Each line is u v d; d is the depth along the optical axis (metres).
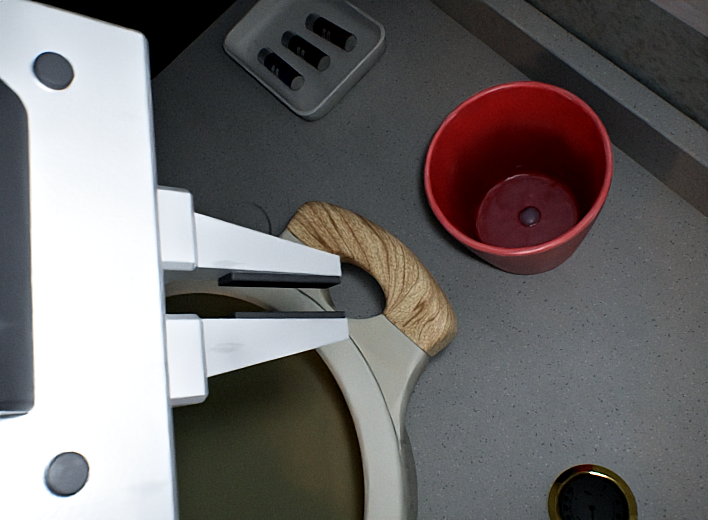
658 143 0.393
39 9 0.105
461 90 0.501
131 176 0.108
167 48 0.617
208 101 0.580
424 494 0.420
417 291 0.322
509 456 0.410
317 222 0.353
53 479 0.088
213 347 0.135
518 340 0.430
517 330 0.432
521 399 0.418
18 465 0.087
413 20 0.535
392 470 0.305
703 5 0.302
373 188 0.500
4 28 0.100
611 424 0.397
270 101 0.558
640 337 0.406
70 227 0.100
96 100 0.107
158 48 0.621
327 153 0.523
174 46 0.615
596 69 0.405
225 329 0.138
